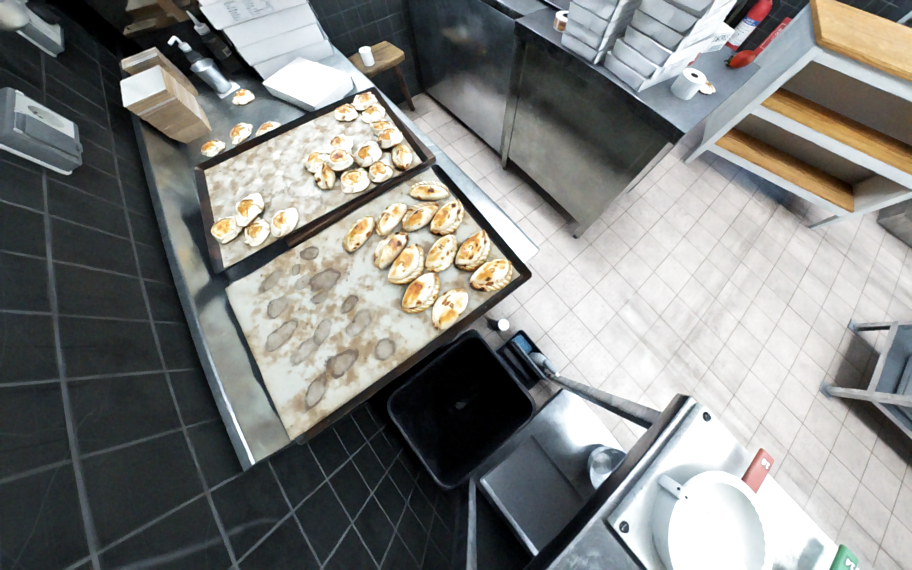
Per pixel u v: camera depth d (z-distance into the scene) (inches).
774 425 45.22
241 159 24.41
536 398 47.35
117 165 17.95
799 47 42.20
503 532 35.38
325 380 17.92
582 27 27.91
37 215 11.24
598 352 50.64
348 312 19.83
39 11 17.64
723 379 48.60
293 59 30.57
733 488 12.79
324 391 17.64
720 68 31.24
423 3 49.43
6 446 6.72
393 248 20.77
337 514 15.73
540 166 53.37
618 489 14.36
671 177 68.09
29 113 12.76
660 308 54.16
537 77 38.60
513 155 58.81
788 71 42.55
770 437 44.41
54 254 10.98
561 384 39.82
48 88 16.06
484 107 57.50
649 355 50.43
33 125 12.38
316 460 17.59
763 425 45.27
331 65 31.88
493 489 35.39
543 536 33.14
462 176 25.01
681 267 57.93
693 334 52.09
